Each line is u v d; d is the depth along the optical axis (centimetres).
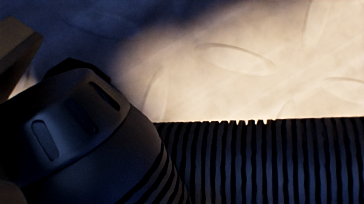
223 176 10.9
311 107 18.6
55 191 7.4
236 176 10.7
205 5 17.5
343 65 18.4
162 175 8.4
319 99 18.6
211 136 11.3
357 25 18.2
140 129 8.3
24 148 7.5
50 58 17.3
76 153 7.5
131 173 7.8
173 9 17.4
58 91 8.1
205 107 18.2
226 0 17.5
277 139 11.0
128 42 17.5
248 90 18.2
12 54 8.0
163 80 17.8
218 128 11.6
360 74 18.6
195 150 11.3
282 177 10.5
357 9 18.1
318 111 18.7
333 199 10.3
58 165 7.4
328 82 18.5
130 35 17.4
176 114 18.1
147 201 8.0
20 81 17.3
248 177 10.7
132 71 17.7
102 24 17.3
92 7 17.1
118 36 17.4
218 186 10.7
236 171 10.7
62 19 17.1
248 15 17.7
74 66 16.9
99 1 17.1
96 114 7.8
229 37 17.8
